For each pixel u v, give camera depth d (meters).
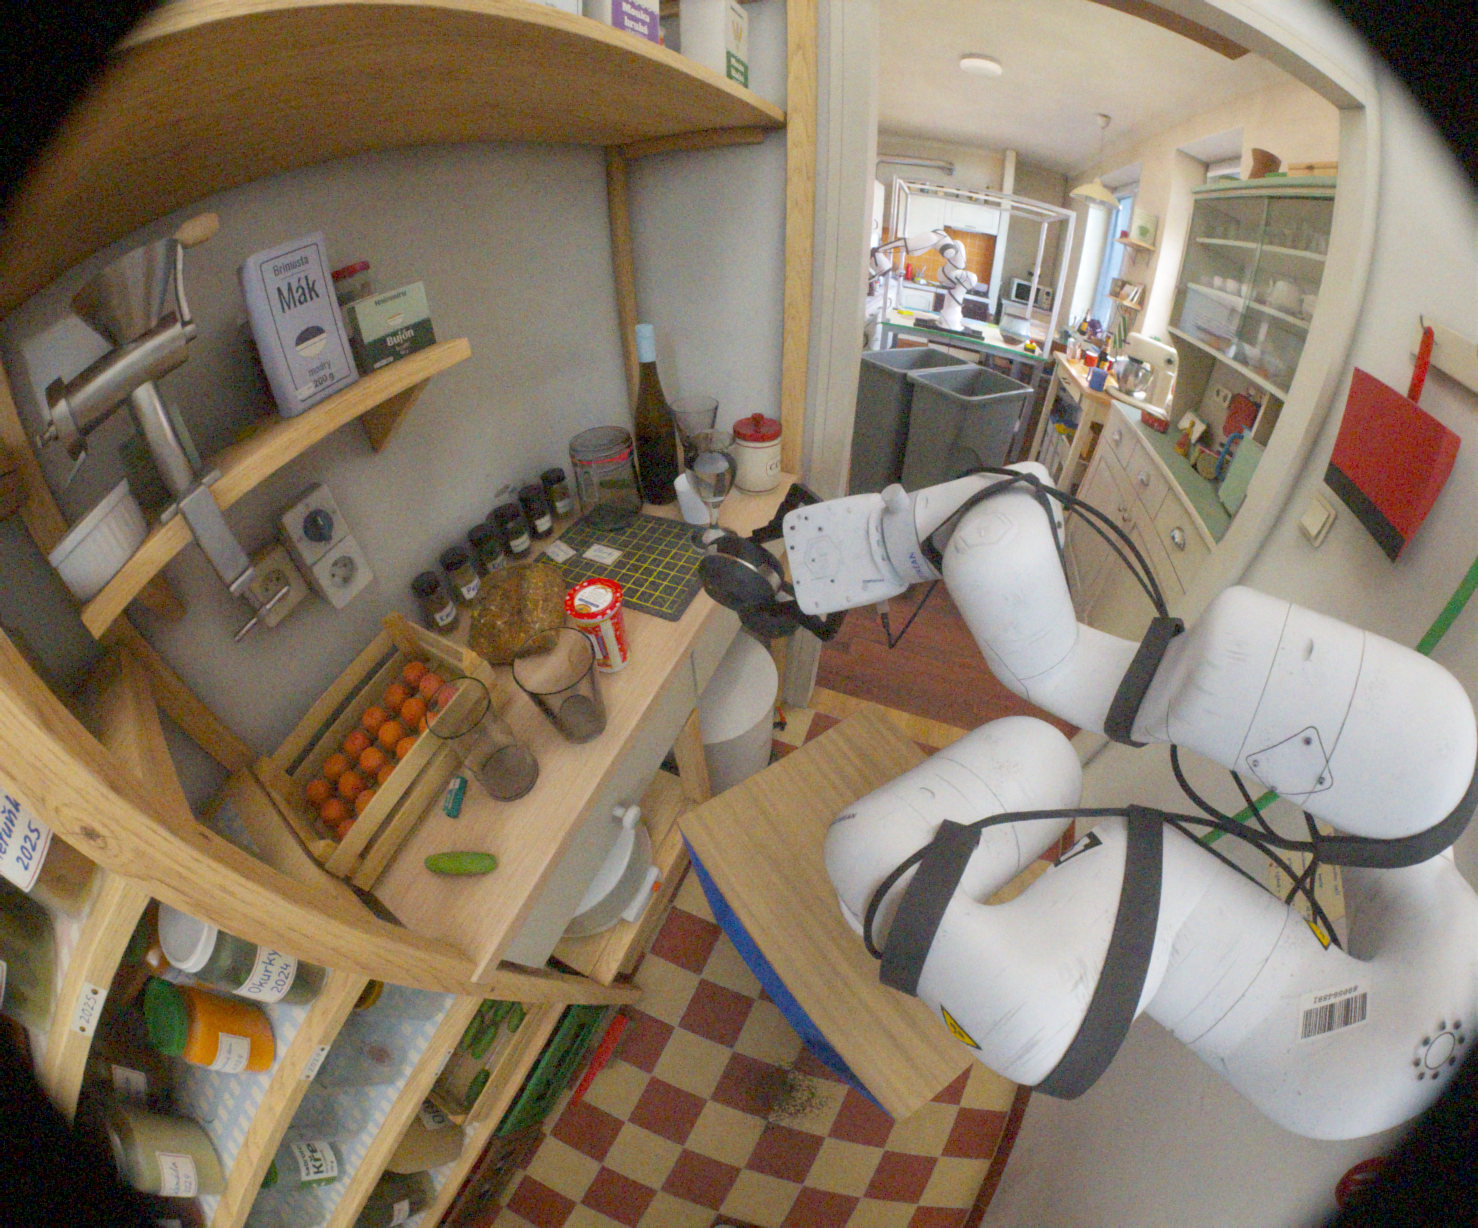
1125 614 1.286
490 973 0.350
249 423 0.307
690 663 0.678
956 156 3.346
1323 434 0.391
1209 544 0.833
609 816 0.549
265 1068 0.135
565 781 0.492
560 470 0.800
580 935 0.727
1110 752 1.086
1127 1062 0.436
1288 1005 0.058
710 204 0.662
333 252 0.310
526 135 0.419
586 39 0.179
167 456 0.157
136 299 0.081
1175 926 0.121
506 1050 0.501
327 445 0.414
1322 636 0.097
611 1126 0.674
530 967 0.458
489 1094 0.449
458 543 0.672
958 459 1.540
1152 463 1.213
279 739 0.420
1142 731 0.192
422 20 0.085
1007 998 0.127
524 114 0.330
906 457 1.685
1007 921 0.157
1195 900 0.124
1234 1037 0.071
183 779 0.277
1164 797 0.763
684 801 0.980
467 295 0.518
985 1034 0.131
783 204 0.626
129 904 0.072
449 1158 0.332
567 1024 0.690
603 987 0.680
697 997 0.941
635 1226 0.460
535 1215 0.439
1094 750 1.165
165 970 0.119
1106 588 1.480
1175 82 0.603
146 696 0.194
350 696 0.531
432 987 0.276
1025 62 1.106
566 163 0.542
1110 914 0.136
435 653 0.569
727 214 0.668
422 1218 0.229
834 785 0.554
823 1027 0.355
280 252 0.183
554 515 0.839
